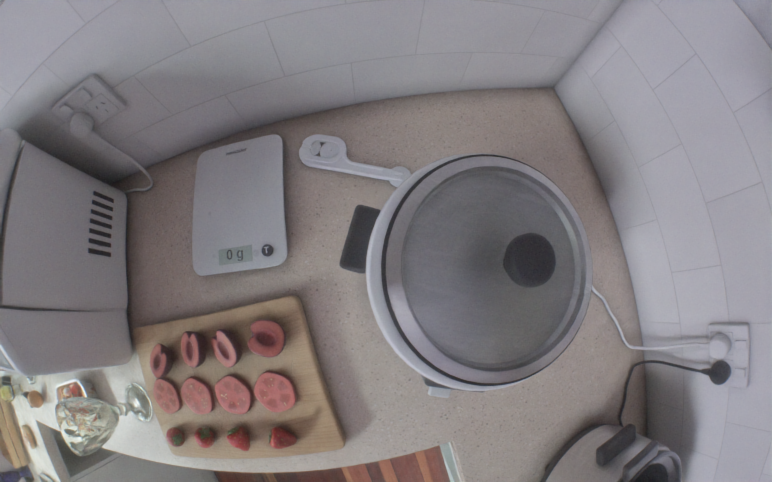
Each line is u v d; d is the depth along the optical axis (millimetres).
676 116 245
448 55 362
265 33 240
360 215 258
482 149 430
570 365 348
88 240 226
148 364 261
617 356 356
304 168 392
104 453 325
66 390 182
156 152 342
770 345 104
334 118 420
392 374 328
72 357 144
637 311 382
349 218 379
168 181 363
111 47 142
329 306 344
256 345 275
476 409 322
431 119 436
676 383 268
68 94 141
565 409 327
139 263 320
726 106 159
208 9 177
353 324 341
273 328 289
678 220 281
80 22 90
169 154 364
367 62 342
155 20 153
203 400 259
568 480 225
